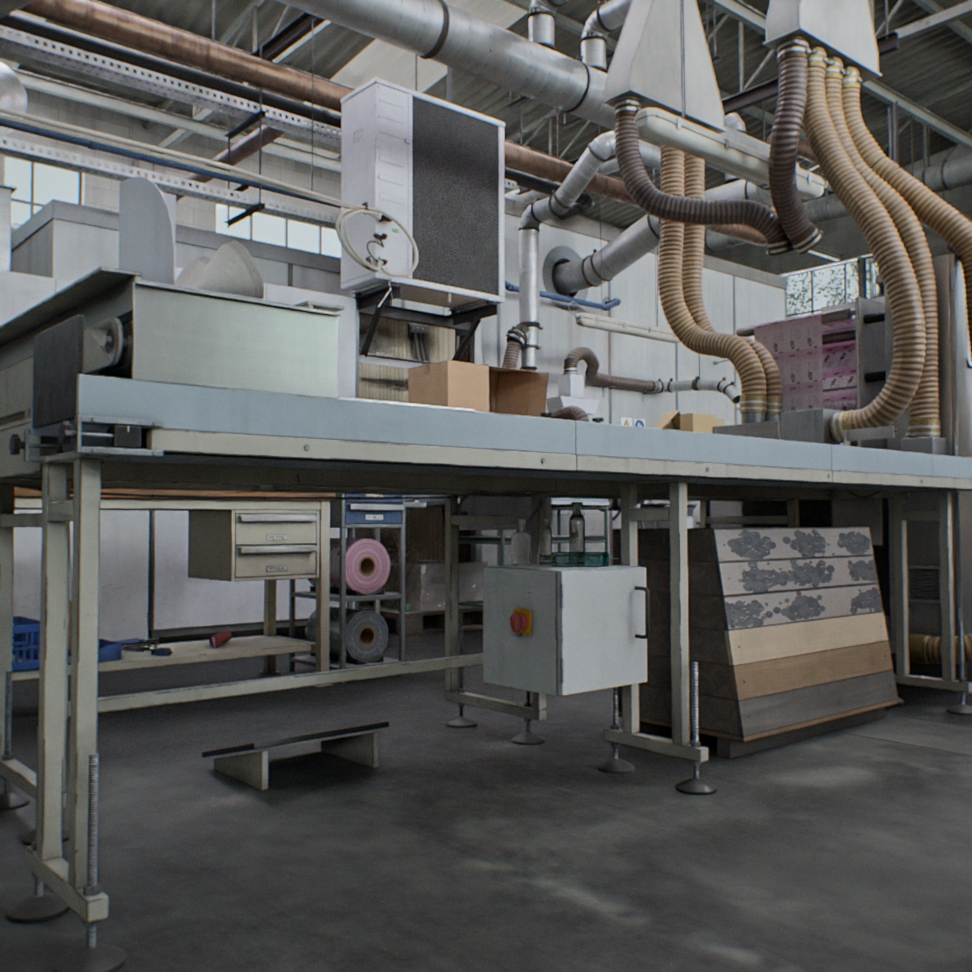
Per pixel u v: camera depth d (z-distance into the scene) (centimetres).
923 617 403.5
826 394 476.2
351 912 179.5
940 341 400.7
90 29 541.3
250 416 177.2
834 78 407.4
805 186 445.6
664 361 973.4
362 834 224.4
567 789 261.8
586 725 344.3
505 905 182.6
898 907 181.1
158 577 538.0
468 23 485.5
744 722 292.6
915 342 357.1
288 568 420.0
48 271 602.1
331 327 189.2
